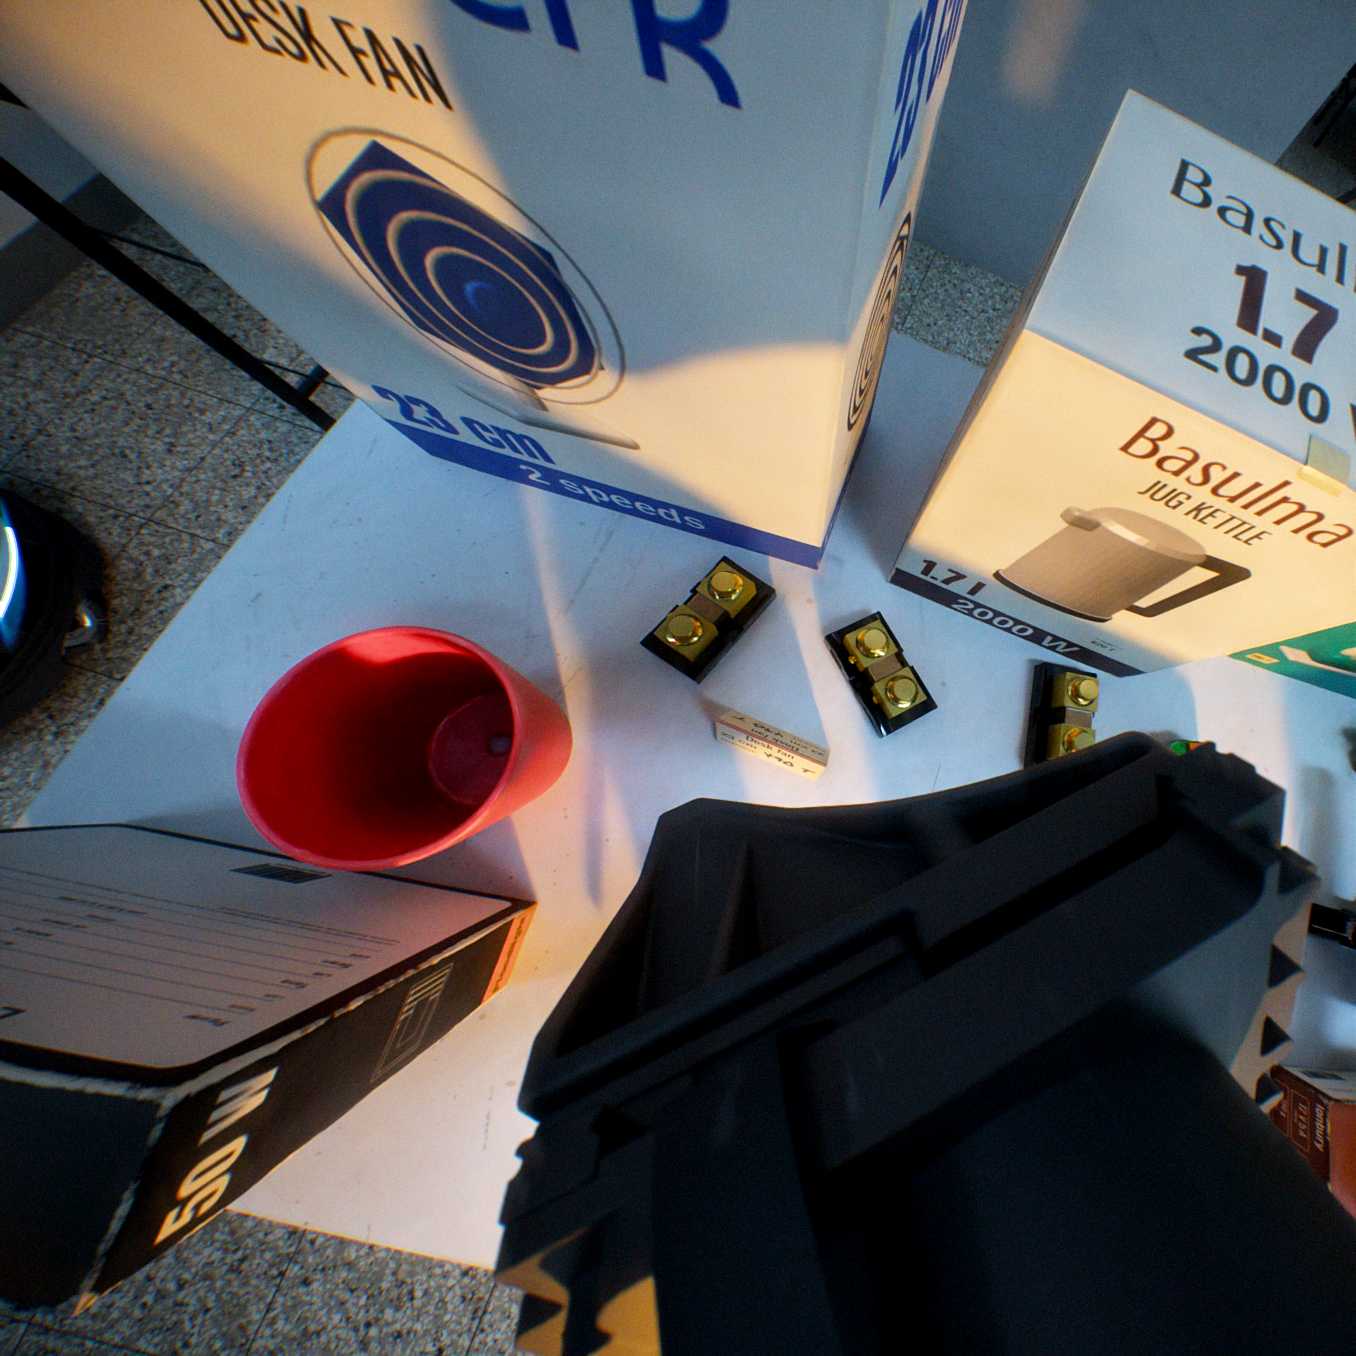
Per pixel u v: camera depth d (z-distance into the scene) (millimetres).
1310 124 2276
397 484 326
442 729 287
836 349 172
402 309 199
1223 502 192
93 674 843
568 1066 59
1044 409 181
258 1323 675
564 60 109
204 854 236
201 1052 122
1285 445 166
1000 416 192
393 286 188
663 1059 59
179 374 1005
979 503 247
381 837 219
